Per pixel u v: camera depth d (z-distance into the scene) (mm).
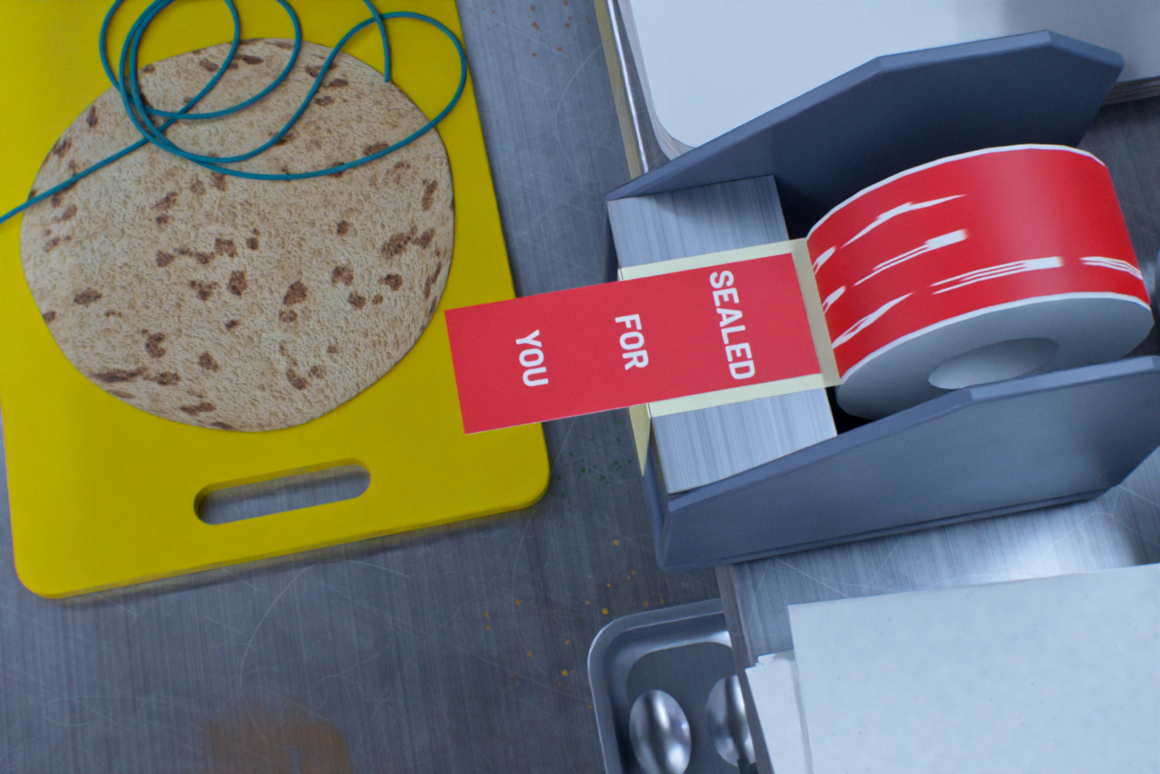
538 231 929
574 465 884
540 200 936
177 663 845
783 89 435
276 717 837
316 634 851
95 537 854
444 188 922
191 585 859
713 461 350
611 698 832
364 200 919
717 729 831
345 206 917
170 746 831
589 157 945
